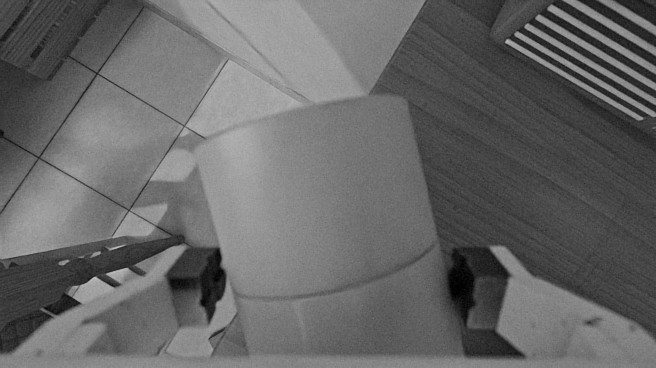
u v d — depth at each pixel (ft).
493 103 0.865
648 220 0.888
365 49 1.964
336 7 1.737
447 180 0.845
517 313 0.264
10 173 3.495
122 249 2.403
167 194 3.624
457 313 0.648
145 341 0.264
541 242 0.859
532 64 0.828
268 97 3.769
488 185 0.854
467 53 0.865
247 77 3.759
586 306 0.229
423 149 0.843
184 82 3.695
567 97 0.884
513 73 0.874
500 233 0.851
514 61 0.876
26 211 3.491
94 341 0.204
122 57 3.649
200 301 0.286
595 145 0.885
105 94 3.615
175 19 3.480
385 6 1.518
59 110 3.566
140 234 3.580
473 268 0.278
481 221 0.848
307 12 1.942
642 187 0.891
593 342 0.198
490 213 0.851
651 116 0.789
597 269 0.869
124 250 2.406
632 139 0.895
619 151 0.890
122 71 3.642
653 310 0.878
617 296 0.871
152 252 2.798
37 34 3.162
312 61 2.565
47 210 3.510
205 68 3.722
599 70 0.727
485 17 0.874
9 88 3.532
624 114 0.827
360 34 1.846
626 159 0.891
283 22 2.230
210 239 3.642
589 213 0.875
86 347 0.199
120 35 3.658
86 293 3.505
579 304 0.231
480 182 0.852
